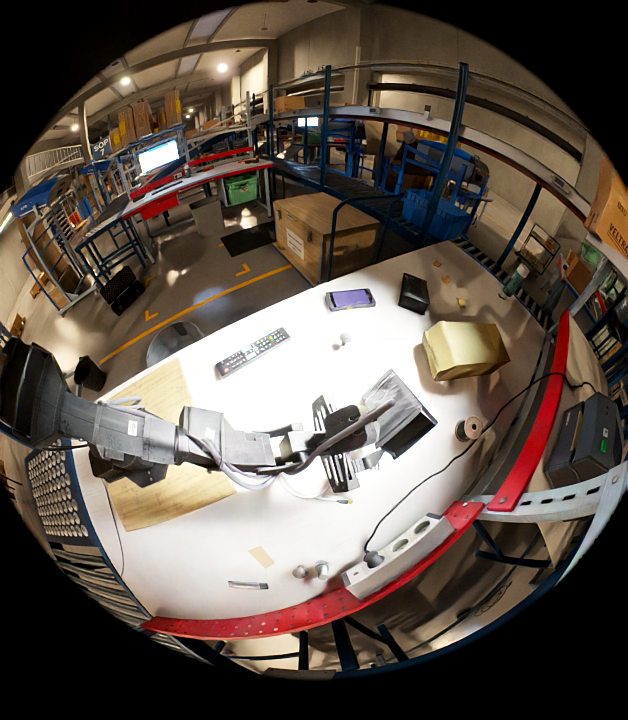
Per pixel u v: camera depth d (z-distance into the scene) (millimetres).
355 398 503
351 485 241
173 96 752
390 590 166
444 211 1437
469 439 429
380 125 2127
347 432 195
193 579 203
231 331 600
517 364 559
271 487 380
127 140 854
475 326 509
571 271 1052
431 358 512
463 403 490
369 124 2062
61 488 203
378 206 2013
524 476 207
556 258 2822
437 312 672
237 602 182
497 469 329
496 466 344
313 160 4033
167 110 862
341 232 1395
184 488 339
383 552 262
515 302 754
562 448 179
